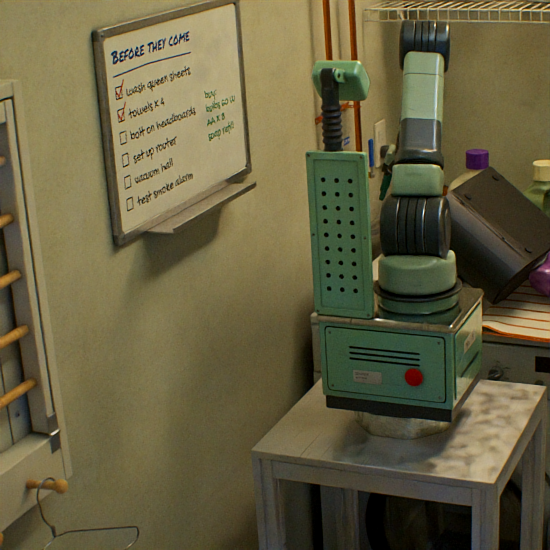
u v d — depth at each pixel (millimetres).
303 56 2637
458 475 2078
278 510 2279
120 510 2100
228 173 2348
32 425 1814
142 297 2112
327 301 2178
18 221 1695
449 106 3238
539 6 3041
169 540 2270
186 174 2199
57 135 1840
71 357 1927
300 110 2646
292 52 2584
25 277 1723
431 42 2229
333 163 2084
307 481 2202
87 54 1892
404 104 2204
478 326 2253
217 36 2258
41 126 1801
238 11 2317
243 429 2522
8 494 1717
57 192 1855
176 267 2212
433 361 2128
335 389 2230
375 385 2192
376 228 3136
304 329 2766
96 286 1977
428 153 2157
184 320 2255
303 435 2269
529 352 2502
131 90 2005
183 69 2155
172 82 2124
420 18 3189
